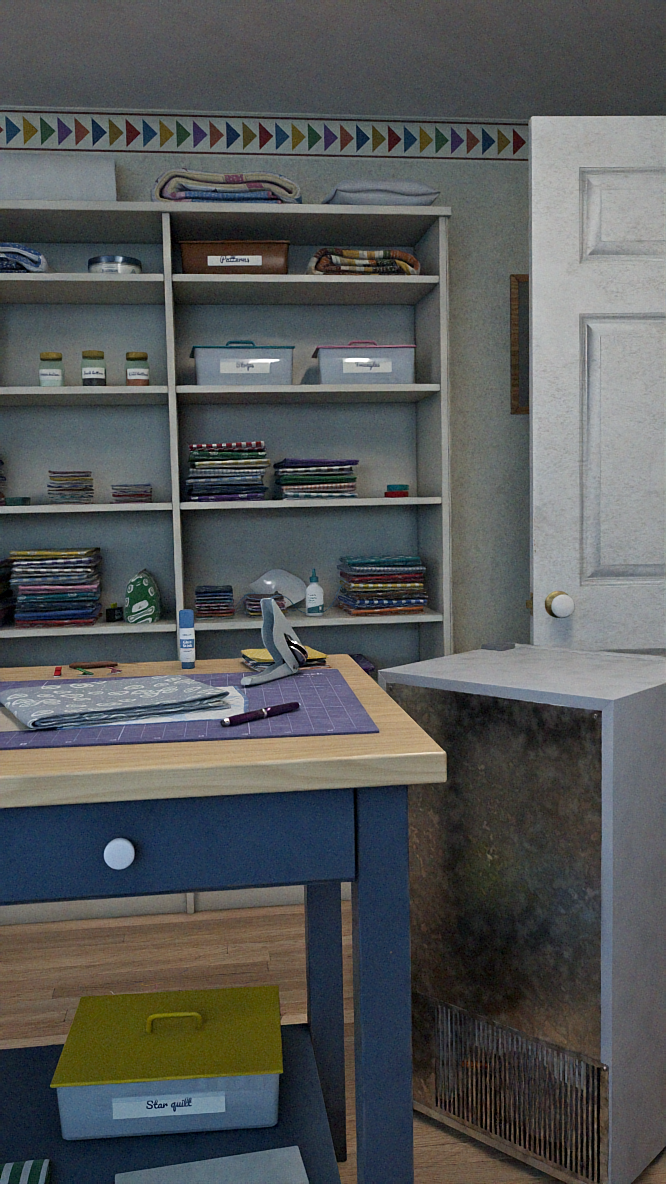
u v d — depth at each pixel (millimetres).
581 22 2569
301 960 2627
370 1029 1169
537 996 1733
